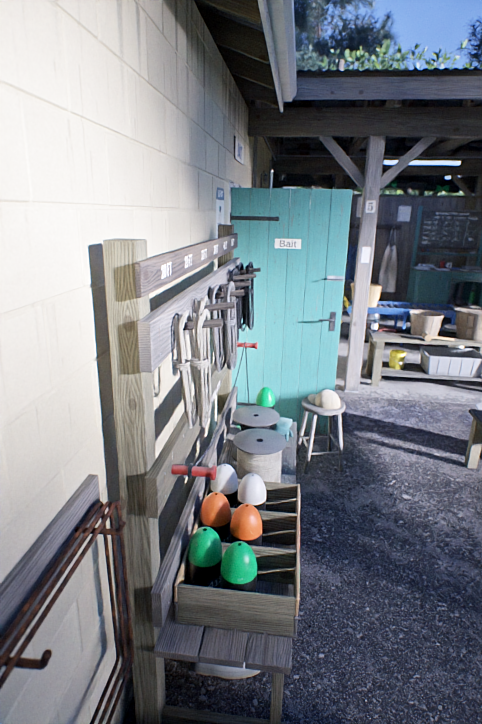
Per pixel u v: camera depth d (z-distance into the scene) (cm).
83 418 123.8
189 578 171.2
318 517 292.0
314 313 369.7
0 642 83.9
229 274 250.0
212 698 182.0
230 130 337.3
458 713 178.6
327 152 1119.5
